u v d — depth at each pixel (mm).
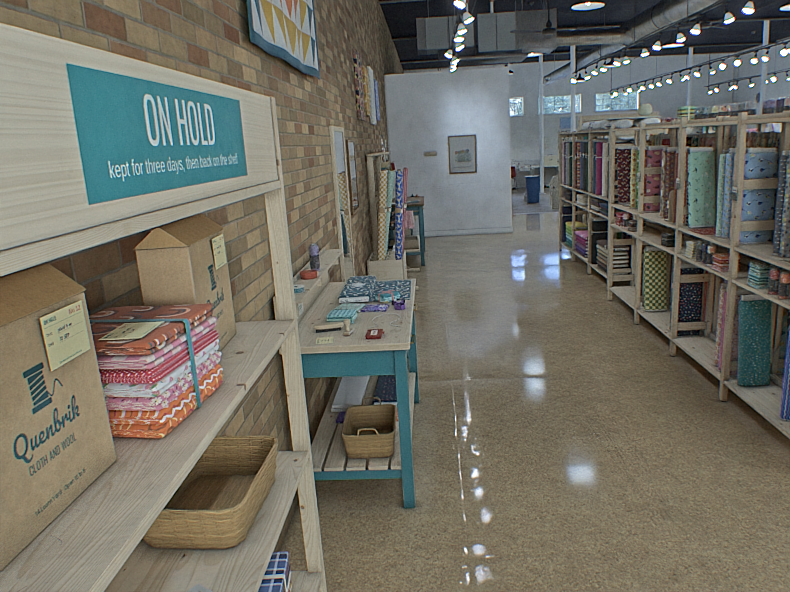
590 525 2774
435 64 19754
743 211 3688
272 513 1414
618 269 6843
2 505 668
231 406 1093
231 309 1488
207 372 1125
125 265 1481
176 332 1004
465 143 11193
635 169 5655
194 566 1240
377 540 2770
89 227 670
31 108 574
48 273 818
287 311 1609
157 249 1206
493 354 5090
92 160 679
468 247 10238
